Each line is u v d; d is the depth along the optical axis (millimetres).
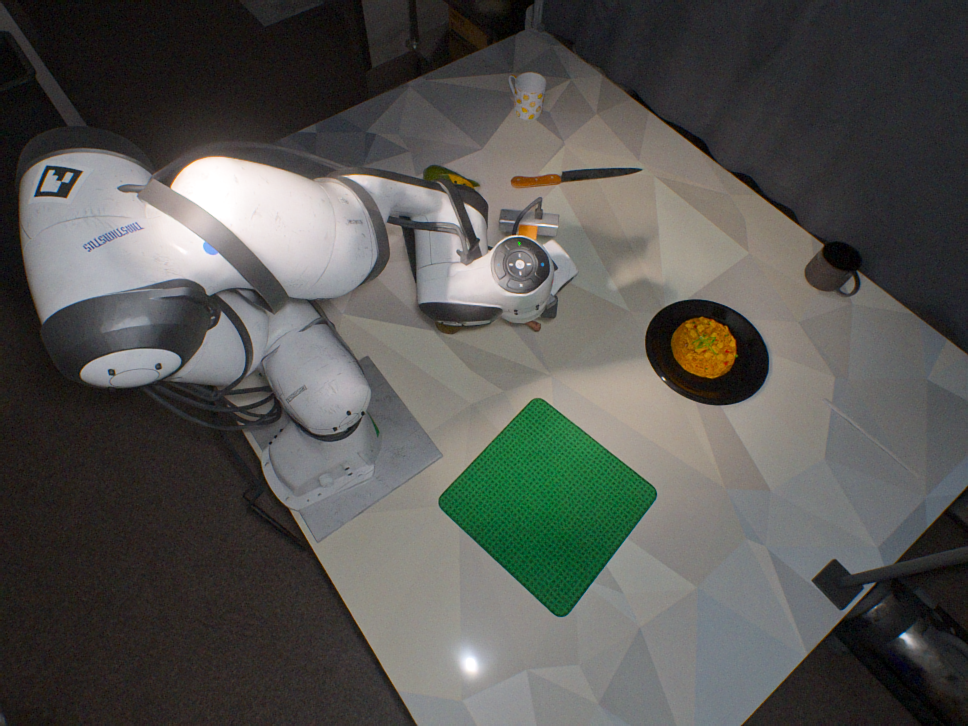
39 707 1533
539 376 1153
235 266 439
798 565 986
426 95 1555
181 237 435
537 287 667
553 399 1129
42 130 1715
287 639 1620
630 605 952
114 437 1897
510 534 1001
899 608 1438
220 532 1757
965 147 1022
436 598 952
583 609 948
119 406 1950
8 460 1854
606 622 939
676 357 1164
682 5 1312
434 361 1165
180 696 1550
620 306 1236
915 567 790
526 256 664
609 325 1213
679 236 1333
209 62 2830
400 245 1307
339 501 1016
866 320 1229
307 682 1570
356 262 527
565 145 1471
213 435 1906
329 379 702
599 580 970
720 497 1041
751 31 1234
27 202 422
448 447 1078
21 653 1593
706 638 930
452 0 2147
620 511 1023
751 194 1400
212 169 431
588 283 1264
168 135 2581
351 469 1006
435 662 907
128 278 410
